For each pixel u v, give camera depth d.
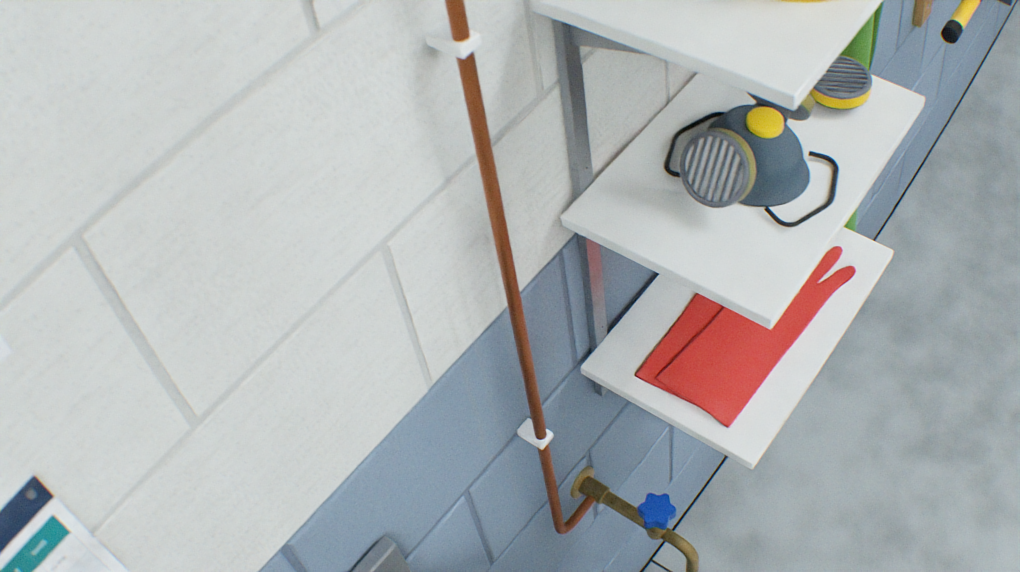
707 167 1.011
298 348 0.837
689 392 1.230
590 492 1.491
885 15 1.811
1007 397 2.183
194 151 0.654
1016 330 2.297
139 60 0.583
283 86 0.696
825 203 1.031
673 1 0.834
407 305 0.944
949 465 2.098
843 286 1.315
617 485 1.666
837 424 2.211
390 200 0.853
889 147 1.082
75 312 0.625
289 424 0.871
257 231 0.738
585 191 1.093
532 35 0.920
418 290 0.945
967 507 2.025
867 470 2.125
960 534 1.988
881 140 1.091
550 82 0.972
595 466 1.539
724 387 1.228
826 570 1.991
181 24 0.597
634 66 1.095
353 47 0.735
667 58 0.804
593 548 1.715
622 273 1.305
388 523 1.091
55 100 0.544
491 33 0.864
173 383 0.734
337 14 0.705
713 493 2.146
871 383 2.266
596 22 0.829
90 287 0.628
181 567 0.826
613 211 1.069
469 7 0.824
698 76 1.195
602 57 1.031
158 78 0.602
